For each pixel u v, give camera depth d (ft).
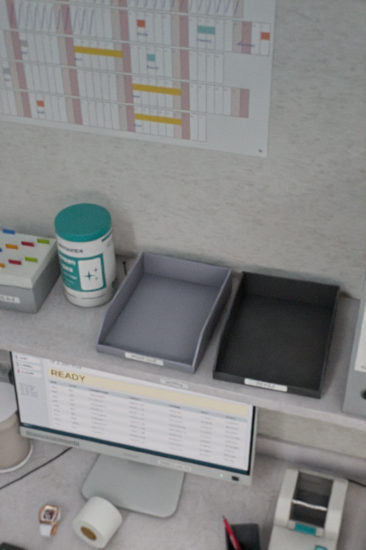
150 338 4.516
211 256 4.944
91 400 5.316
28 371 5.337
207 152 4.472
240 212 4.662
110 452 5.546
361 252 4.570
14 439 5.718
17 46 4.415
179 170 4.610
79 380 5.247
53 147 4.796
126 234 5.052
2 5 4.282
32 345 4.507
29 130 4.772
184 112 4.344
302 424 5.662
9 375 6.036
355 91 3.969
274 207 4.563
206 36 4.025
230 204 4.648
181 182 4.660
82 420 5.444
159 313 4.688
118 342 4.495
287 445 5.789
